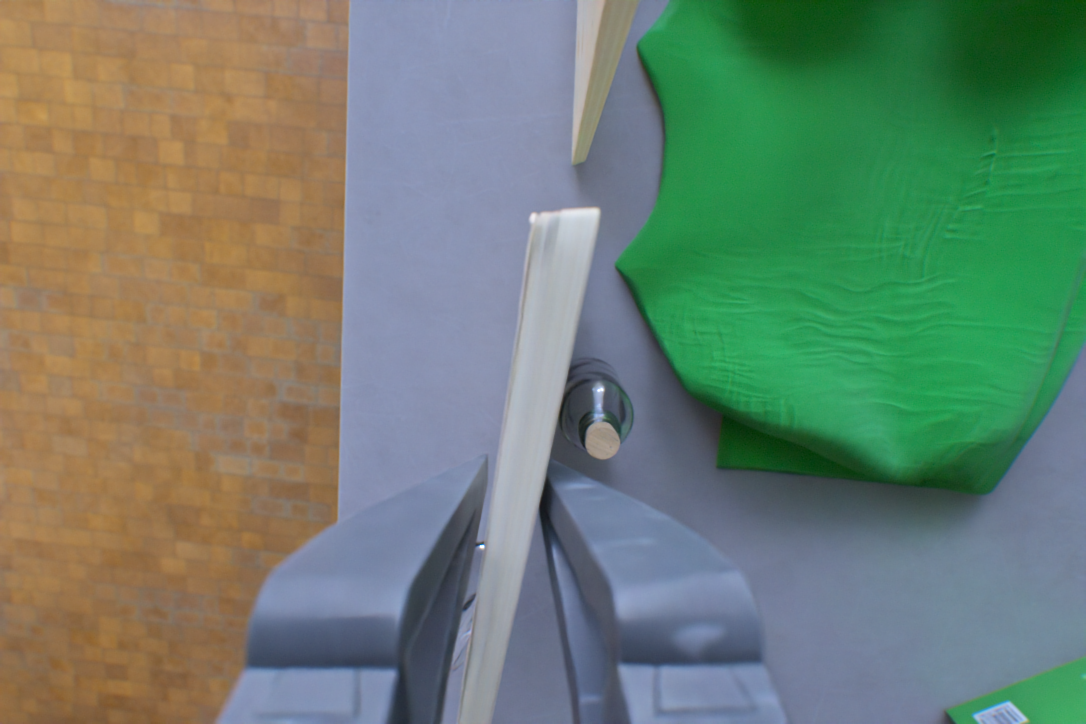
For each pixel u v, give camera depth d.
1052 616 0.343
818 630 0.354
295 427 1.309
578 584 0.109
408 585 0.068
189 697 1.514
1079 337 0.268
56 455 1.358
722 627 0.066
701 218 0.288
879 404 0.294
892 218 0.284
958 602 0.344
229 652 1.472
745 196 0.283
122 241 1.225
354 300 0.318
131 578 1.432
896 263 0.289
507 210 0.302
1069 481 0.322
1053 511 0.327
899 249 0.287
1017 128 0.263
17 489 1.387
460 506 0.103
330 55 1.114
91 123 1.169
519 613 0.362
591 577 0.079
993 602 0.343
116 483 1.369
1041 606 0.342
